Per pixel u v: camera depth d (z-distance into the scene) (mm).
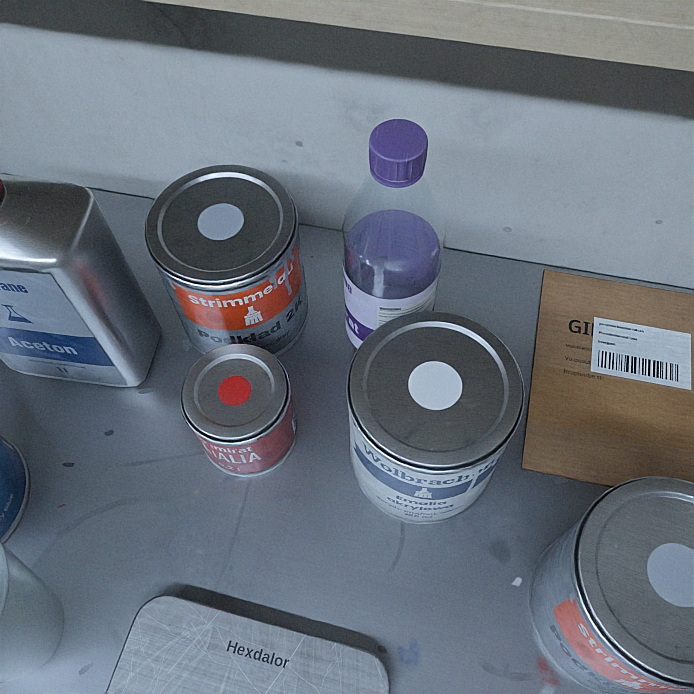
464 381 414
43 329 469
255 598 468
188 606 450
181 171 612
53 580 477
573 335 554
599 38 252
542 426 517
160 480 509
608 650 352
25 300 436
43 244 400
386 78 474
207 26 470
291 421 491
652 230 543
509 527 487
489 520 489
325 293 584
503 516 491
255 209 481
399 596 466
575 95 452
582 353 546
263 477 509
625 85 437
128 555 484
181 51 494
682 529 369
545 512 491
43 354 507
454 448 394
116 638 458
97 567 480
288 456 516
